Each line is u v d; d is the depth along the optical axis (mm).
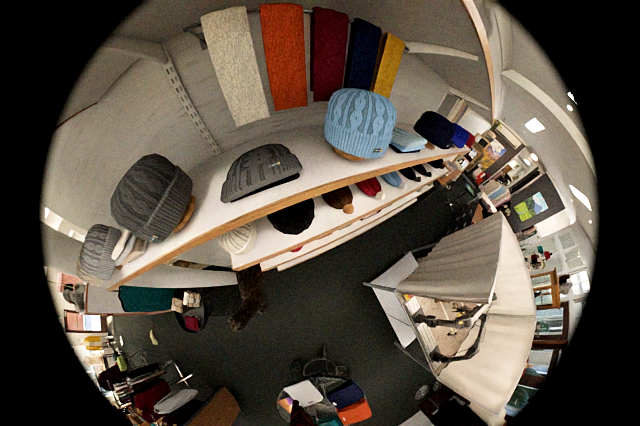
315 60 159
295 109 362
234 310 1267
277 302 1403
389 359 935
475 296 204
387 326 1217
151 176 96
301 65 163
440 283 442
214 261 1148
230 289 1353
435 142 373
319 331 1227
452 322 348
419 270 797
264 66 186
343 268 1670
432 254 856
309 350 1079
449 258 579
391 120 176
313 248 970
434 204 2321
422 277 671
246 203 241
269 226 639
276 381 769
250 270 1378
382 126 184
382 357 969
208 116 229
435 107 504
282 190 258
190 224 210
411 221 2068
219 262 1242
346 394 381
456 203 2409
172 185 143
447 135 314
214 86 167
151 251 159
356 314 1342
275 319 1280
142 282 255
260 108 224
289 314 1331
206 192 258
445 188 2678
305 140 371
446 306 649
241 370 780
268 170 228
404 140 316
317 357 1025
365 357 999
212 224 213
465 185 1731
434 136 358
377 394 607
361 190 768
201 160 332
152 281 330
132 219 70
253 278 1345
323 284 1557
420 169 929
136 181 70
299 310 1367
